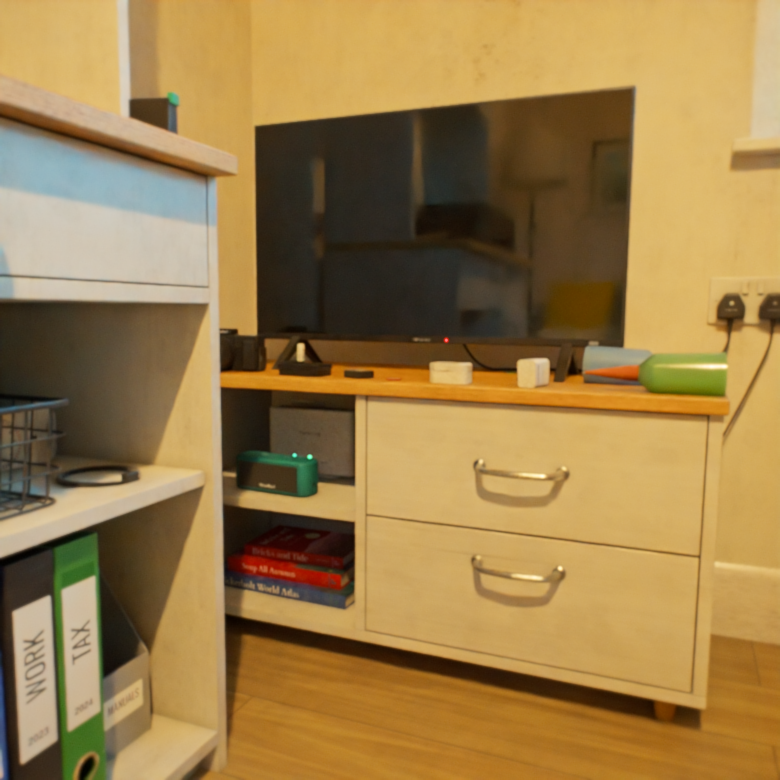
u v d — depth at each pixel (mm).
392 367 1467
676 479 1006
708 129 1313
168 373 917
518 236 1259
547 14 1399
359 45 1552
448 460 1133
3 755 671
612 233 1199
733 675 1224
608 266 1207
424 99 1510
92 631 766
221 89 1556
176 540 940
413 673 1221
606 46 1364
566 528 1073
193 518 926
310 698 1139
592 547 1061
